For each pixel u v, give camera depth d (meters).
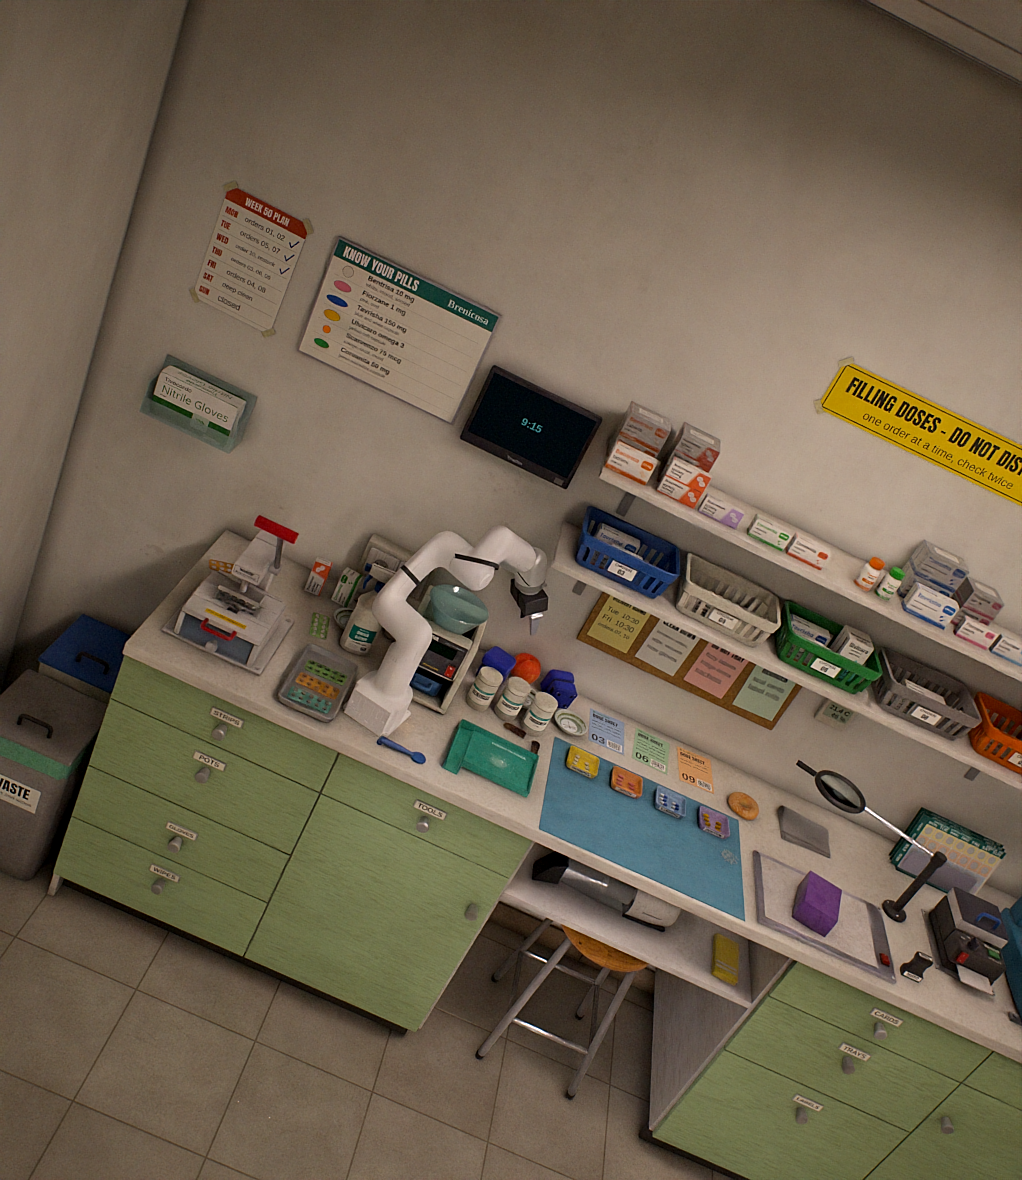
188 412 2.871
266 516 3.061
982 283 2.536
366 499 2.995
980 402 2.654
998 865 3.225
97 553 3.191
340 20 2.484
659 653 3.061
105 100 2.055
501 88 2.499
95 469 3.072
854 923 2.817
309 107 2.575
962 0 1.451
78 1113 2.567
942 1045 2.757
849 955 2.707
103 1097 2.620
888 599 2.688
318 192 2.657
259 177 2.661
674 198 2.550
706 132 2.479
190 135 2.641
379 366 2.817
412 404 2.850
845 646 2.807
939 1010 2.699
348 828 2.720
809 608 2.952
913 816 3.192
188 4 2.514
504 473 2.906
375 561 3.018
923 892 3.083
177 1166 2.563
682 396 2.750
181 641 2.630
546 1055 3.249
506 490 2.926
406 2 2.450
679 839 2.812
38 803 2.842
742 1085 2.914
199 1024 2.871
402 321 2.758
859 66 2.380
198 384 2.858
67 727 2.848
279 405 2.911
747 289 2.615
